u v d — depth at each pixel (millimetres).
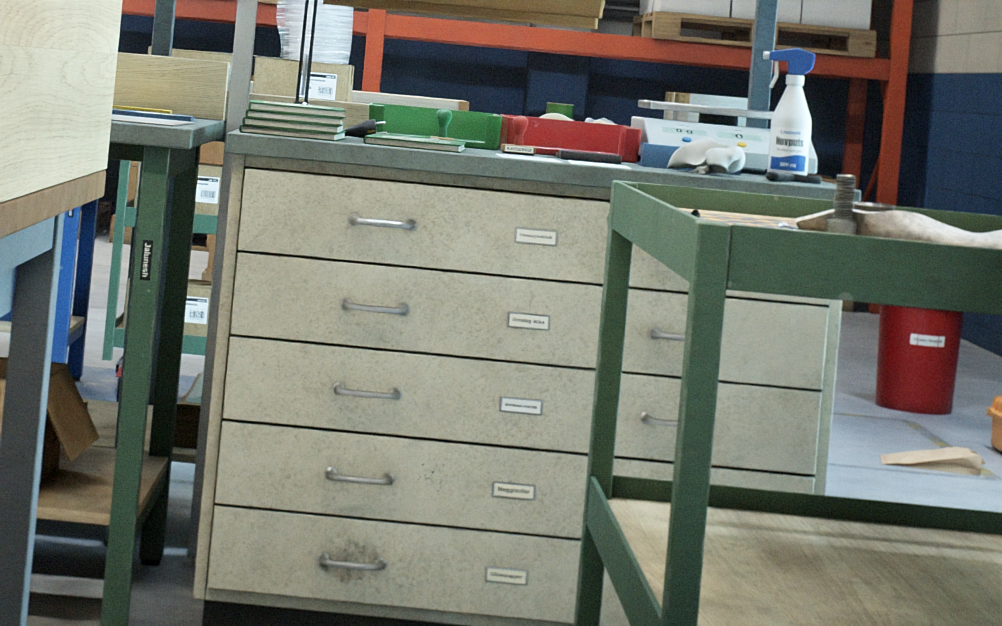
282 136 4083
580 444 4035
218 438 4067
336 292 4054
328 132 4080
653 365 4036
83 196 2620
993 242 2254
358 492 4042
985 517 2704
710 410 1950
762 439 4027
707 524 2594
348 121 4868
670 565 1948
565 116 7907
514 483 4034
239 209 4079
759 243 1956
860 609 2219
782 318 4033
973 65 11671
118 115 4362
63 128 2410
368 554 4038
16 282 2729
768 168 4316
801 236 1955
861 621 2166
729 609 2166
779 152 4293
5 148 2055
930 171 12388
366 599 4035
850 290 1953
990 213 11090
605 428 2698
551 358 4041
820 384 4028
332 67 6809
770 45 4841
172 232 4720
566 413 4037
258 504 4045
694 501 1948
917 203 12622
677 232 2105
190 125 4245
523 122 4292
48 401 4216
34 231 2577
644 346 4037
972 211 11432
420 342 4047
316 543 4041
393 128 4778
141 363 4079
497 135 4435
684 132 4476
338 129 4120
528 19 5054
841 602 2243
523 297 4045
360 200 4058
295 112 4084
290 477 4045
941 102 12279
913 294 1951
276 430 4049
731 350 4033
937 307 1950
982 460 7108
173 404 4709
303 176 4062
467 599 4031
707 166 4087
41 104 2244
